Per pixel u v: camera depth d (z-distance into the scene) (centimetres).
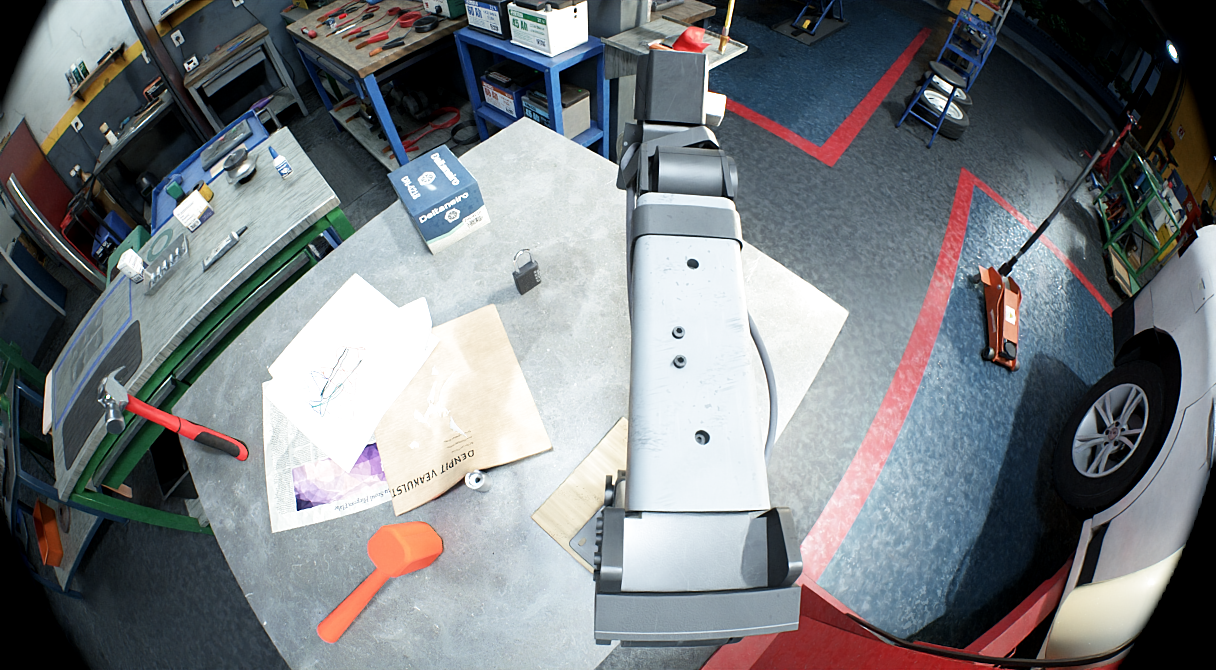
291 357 66.7
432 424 60.9
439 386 64.2
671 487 14.8
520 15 111.5
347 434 59.7
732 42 118.5
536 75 148.8
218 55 188.6
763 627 11.7
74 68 90.5
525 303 73.0
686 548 14.8
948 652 43.6
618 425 60.6
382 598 46.8
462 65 147.3
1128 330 85.2
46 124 88.9
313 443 58.5
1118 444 71.0
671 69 26.9
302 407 61.7
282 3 220.2
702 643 16.3
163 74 146.1
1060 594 57.7
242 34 206.3
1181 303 46.3
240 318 83.1
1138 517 38.7
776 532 14.0
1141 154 163.1
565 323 70.9
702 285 20.1
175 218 90.4
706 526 15.2
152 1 126.6
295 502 53.1
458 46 139.2
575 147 95.7
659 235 21.4
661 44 113.4
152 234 92.3
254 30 204.1
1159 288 65.5
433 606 46.9
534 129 100.0
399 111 207.0
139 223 199.3
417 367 65.6
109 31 106.9
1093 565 50.3
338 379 64.6
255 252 80.5
